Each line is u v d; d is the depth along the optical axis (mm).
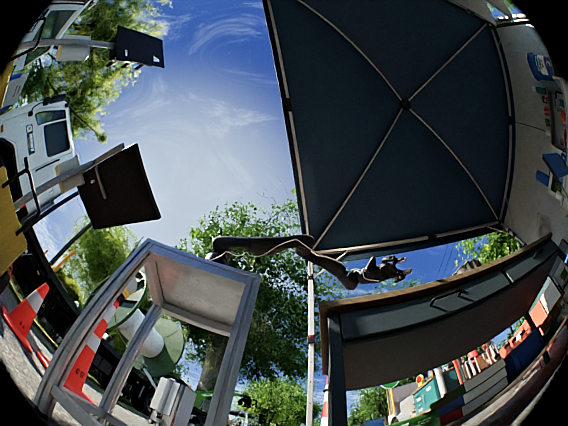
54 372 112
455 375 1328
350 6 1199
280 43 1388
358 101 1841
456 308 492
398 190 2109
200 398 6047
